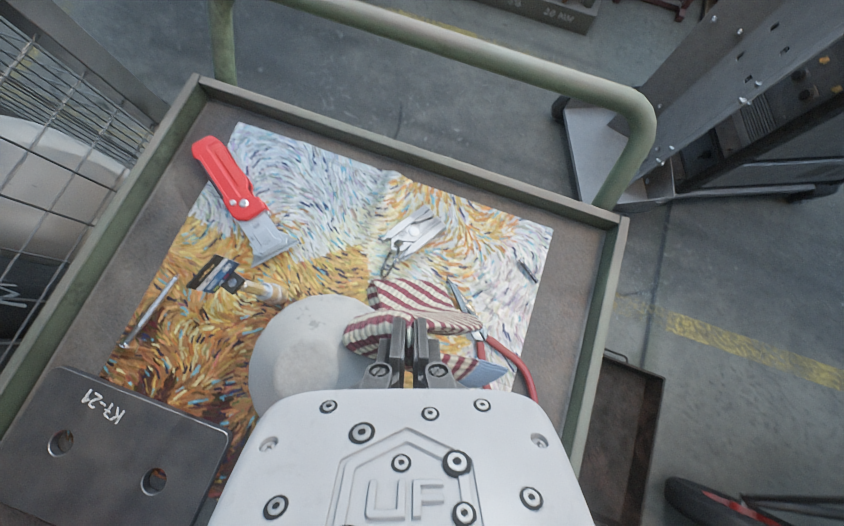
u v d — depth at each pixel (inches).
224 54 16.35
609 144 50.20
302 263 15.68
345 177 16.84
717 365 47.72
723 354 48.14
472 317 12.37
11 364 13.16
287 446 3.99
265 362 9.47
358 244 15.96
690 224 52.93
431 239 15.85
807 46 28.06
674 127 42.41
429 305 14.08
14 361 13.19
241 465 3.81
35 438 13.14
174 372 14.31
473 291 15.69
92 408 13.48
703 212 53.54
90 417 13.39
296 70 56.94
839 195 55.31
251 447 4.01
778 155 38.93
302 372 8.94
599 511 42.50
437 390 4.91
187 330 14.75
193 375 14.31
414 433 4.23
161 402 13.92
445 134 55.10
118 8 58.60
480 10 61.77
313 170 16.86
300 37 58.64
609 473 43.61
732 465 44.59
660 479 43.82
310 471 3.69
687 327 48.89
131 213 15.60
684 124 40.86
